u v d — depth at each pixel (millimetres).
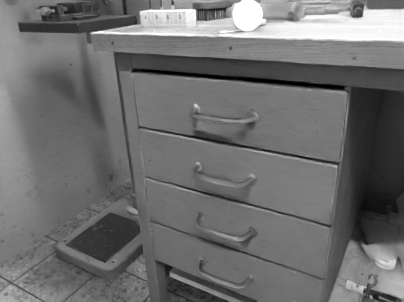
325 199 666
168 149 821
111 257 1399
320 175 654
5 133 1385
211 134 744
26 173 1493
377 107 1080
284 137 662
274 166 696
